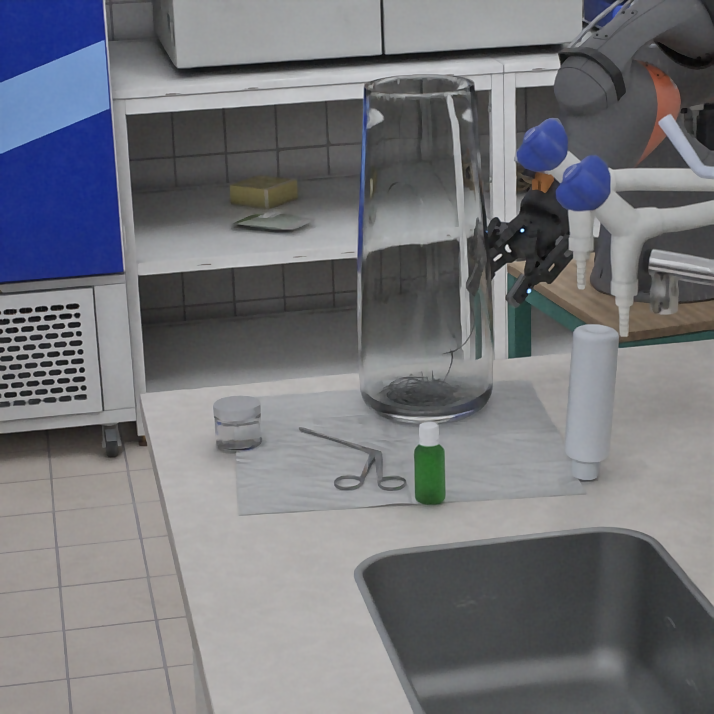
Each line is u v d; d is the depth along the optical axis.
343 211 4.926
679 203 2.738
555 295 2.823
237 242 4.657
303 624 1.706
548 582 1.886
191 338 5.234
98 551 4.049
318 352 5.073
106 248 4.371
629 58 2.246
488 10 4.550
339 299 5.494
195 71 4.570
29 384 4.514
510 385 2.313
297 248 4.581
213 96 4.408
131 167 5.254
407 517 1.933
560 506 1.947
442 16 4.533
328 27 4.488
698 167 1.593
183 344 5.184
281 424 2.208
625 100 2.253
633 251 1.608
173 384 4.860
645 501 1.951
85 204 4.329
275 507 1.968
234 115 5.263
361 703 1.562
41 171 4.285
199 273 5.388
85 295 4.417
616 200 1.593
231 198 5.047
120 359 4.494
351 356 5.030
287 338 5.202
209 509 1.972
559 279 2.897
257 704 1.566
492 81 4.525
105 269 4.387
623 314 1.635
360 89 4.470
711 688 1.695
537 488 1.993
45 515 4.251
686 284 2.750
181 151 5.266
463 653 1.888
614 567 1.889
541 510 1.938
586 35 4.902
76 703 3.403
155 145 5.247
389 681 1.597
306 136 5.322
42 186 4.297
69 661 3.562
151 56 4.821
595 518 1.913
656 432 2.142
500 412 2.222
